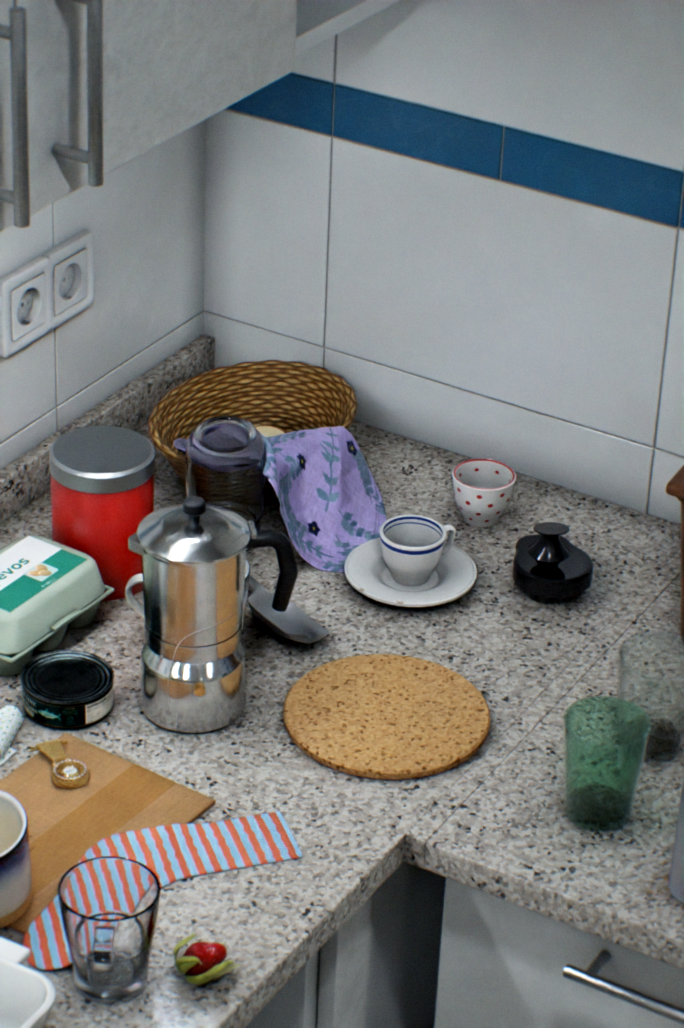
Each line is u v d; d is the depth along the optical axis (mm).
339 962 2265
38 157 1938
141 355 2801
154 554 2231
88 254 2632
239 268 2837
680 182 2503
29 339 2583
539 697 2390
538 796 2257
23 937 2064
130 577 2504
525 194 2603
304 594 2530
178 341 2861
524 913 2226
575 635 2484
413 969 2489
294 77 2689
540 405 2705
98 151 1929
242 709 2342
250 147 2758
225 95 2151
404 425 2812
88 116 1917
